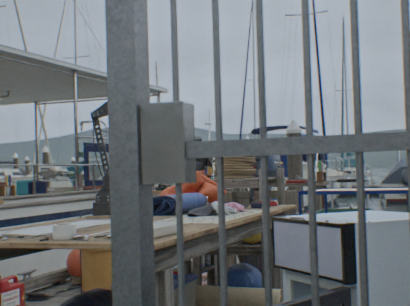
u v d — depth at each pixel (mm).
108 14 1612
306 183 6510
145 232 1600
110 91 1606
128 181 1584
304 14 1472
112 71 1605
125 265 1582
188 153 1551
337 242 1987
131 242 1577
